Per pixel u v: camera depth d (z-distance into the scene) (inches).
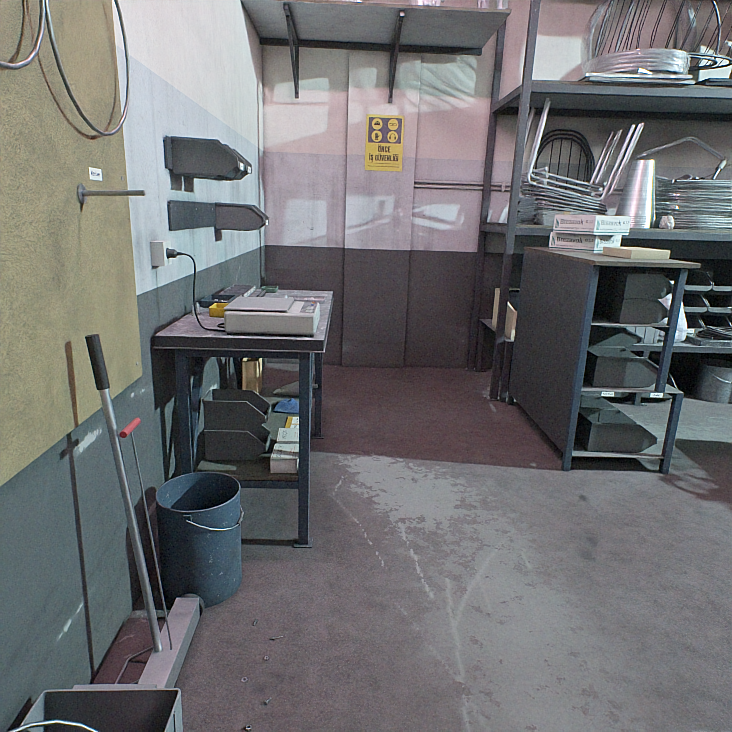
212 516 69.21
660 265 103.16
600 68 139.71
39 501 48.61
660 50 132.39
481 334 182.54
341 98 165.97
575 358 110.07
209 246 105.44
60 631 53.11
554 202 163.23
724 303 167.15
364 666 63.76
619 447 116.04
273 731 55.62
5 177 41.48
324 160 170.42
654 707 60.19
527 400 137.87
